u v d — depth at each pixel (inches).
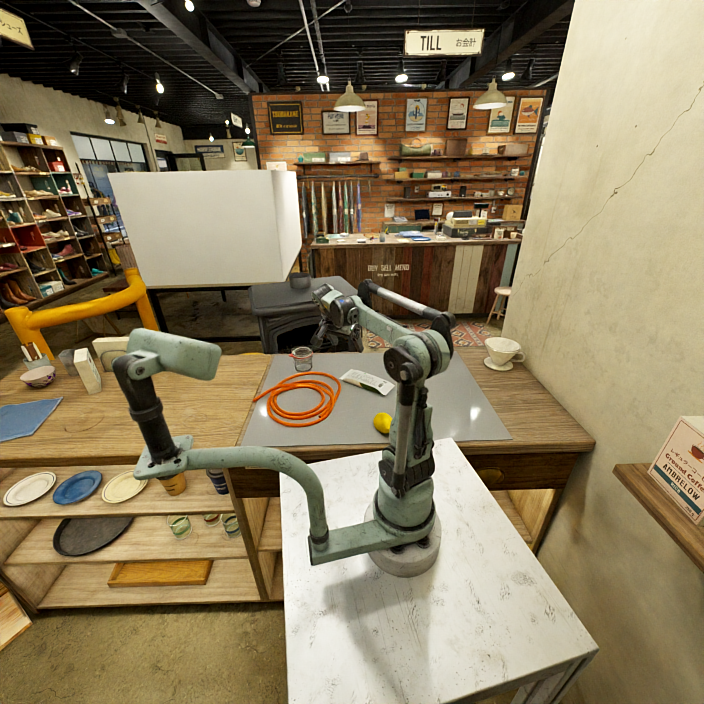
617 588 32.97
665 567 27.83
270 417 39.47
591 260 35.31
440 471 30.03
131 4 112.90
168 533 49.89
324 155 186.61
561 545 41.66
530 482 38.73
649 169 28.34
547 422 37.96
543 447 35.41
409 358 14.87
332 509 26.82
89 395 44.48
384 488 21.04
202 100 251.66
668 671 27.80
